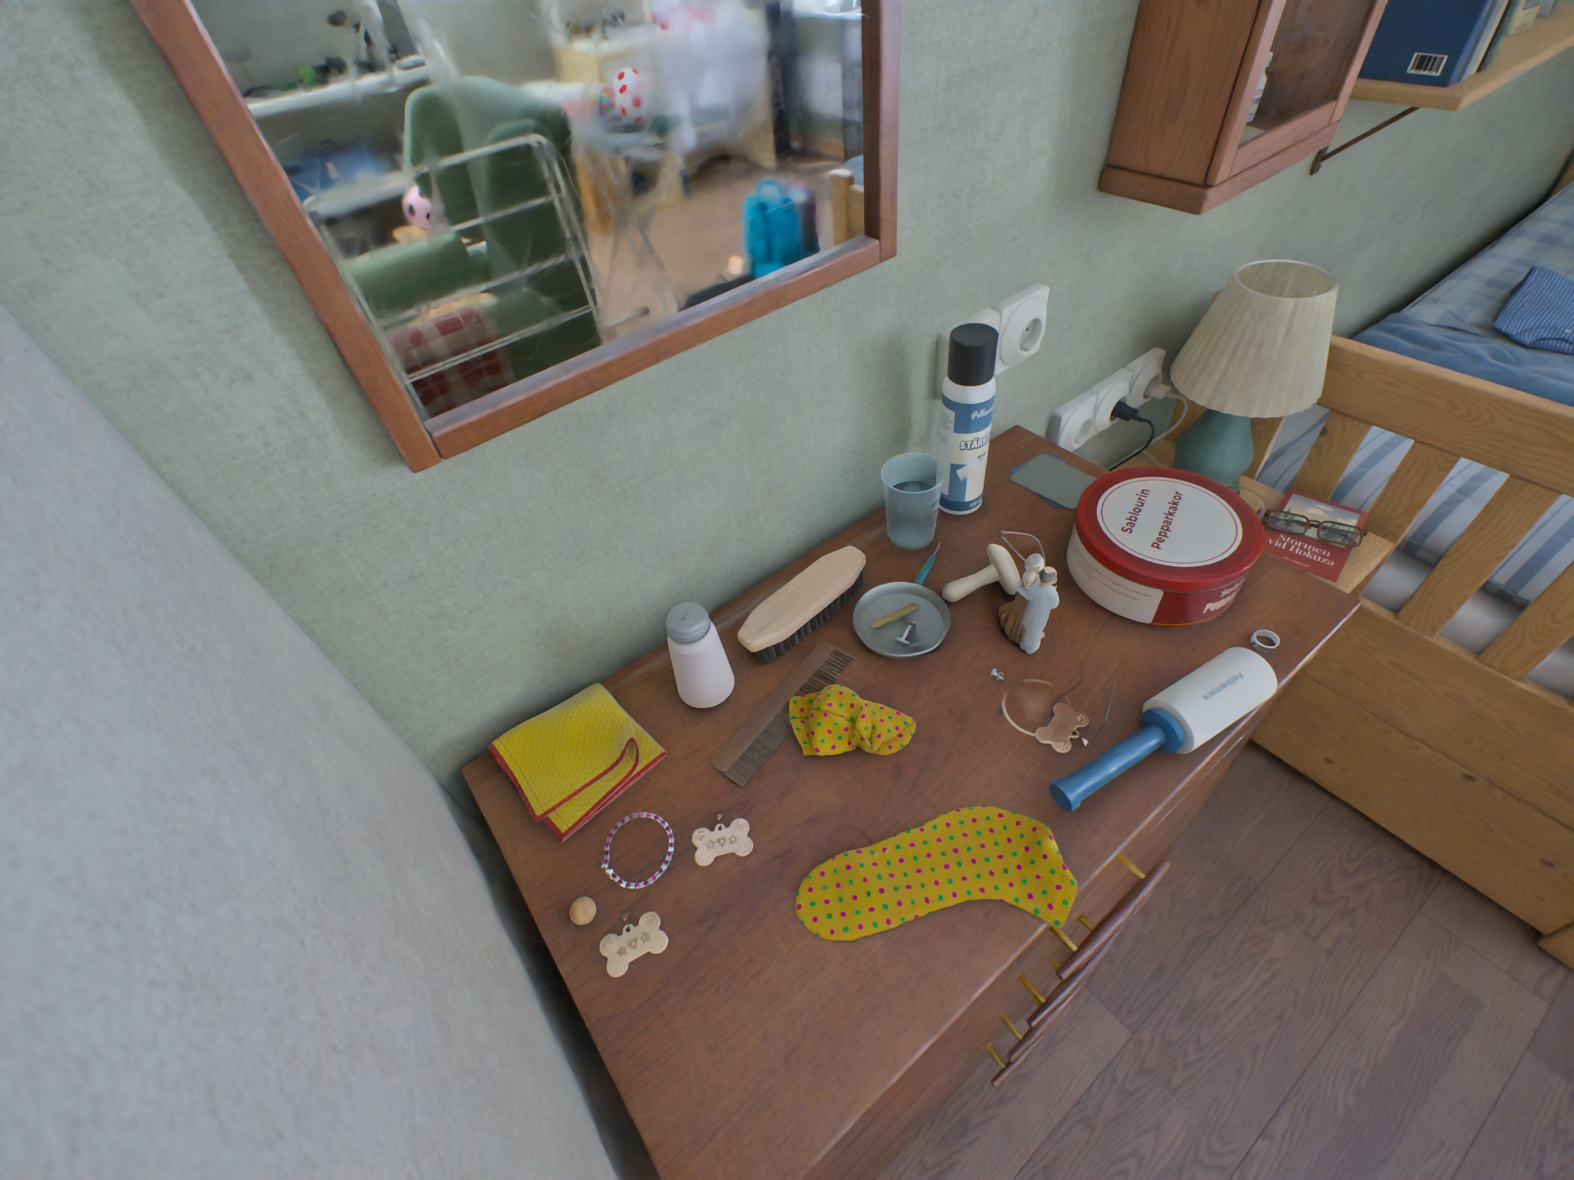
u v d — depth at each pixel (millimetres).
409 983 329
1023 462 913
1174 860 1394
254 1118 184
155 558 343
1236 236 1105
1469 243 1949
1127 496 746
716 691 686
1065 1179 1091
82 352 379
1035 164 745
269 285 411
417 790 577
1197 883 1361
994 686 688
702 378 631
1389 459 1202
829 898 564
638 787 650
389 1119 245
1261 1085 1147
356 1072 242
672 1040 510
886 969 528
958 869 570
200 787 255
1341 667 1273
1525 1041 1154
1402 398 1001
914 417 850
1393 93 961
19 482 264
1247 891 1343
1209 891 1349
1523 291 1580
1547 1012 1177
